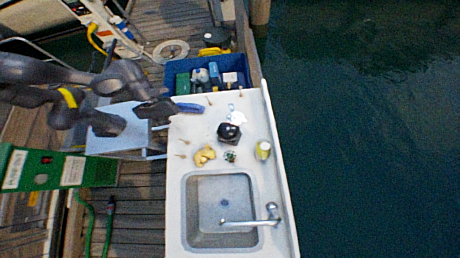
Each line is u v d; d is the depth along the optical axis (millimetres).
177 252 655
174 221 703
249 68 1883
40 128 2058
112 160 1657
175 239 675
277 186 714
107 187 1686
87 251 1408
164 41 2407
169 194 750
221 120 865
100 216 1552
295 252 543
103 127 928
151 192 1595
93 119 842
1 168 806
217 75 1365
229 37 1720
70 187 1196
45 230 1518
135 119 1068
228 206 838
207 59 1490
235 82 1519
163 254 1373
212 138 832
